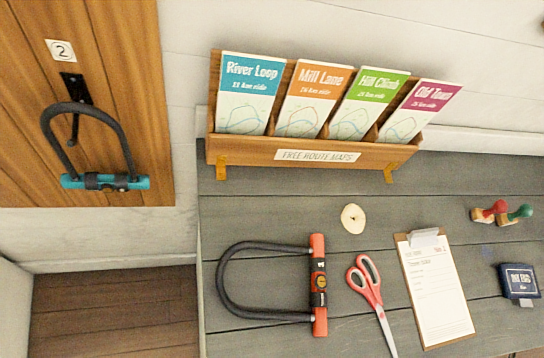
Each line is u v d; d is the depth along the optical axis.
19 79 0.453
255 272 0.587
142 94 0.510
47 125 0.477
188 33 0.450
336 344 0.593
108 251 1.194
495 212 0.737
